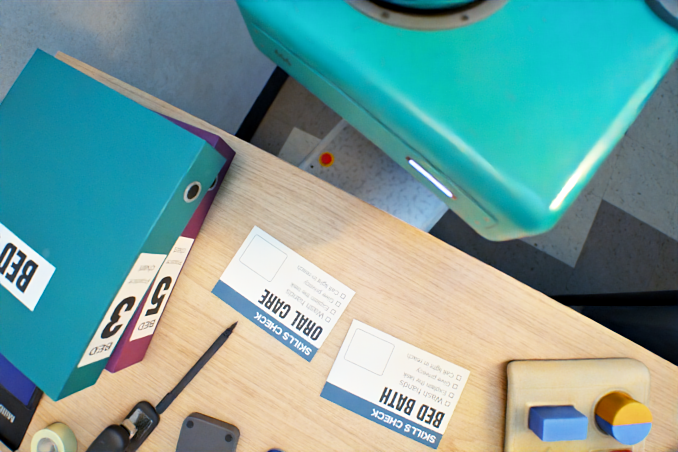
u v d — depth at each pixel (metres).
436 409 0.324
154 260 0.293
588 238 1.046
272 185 0.368
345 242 0.355
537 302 0.334
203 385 0.344
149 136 0.277
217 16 0.718
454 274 0.343
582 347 0.324
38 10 0.392
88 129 0.282
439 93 0.179
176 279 0.358
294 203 0.364
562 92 0.175
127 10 0.514
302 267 0.352
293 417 0.334
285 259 0.354
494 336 0.332
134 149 0.276
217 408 0.340
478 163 0.175
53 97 0.290
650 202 1.047
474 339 0.333
